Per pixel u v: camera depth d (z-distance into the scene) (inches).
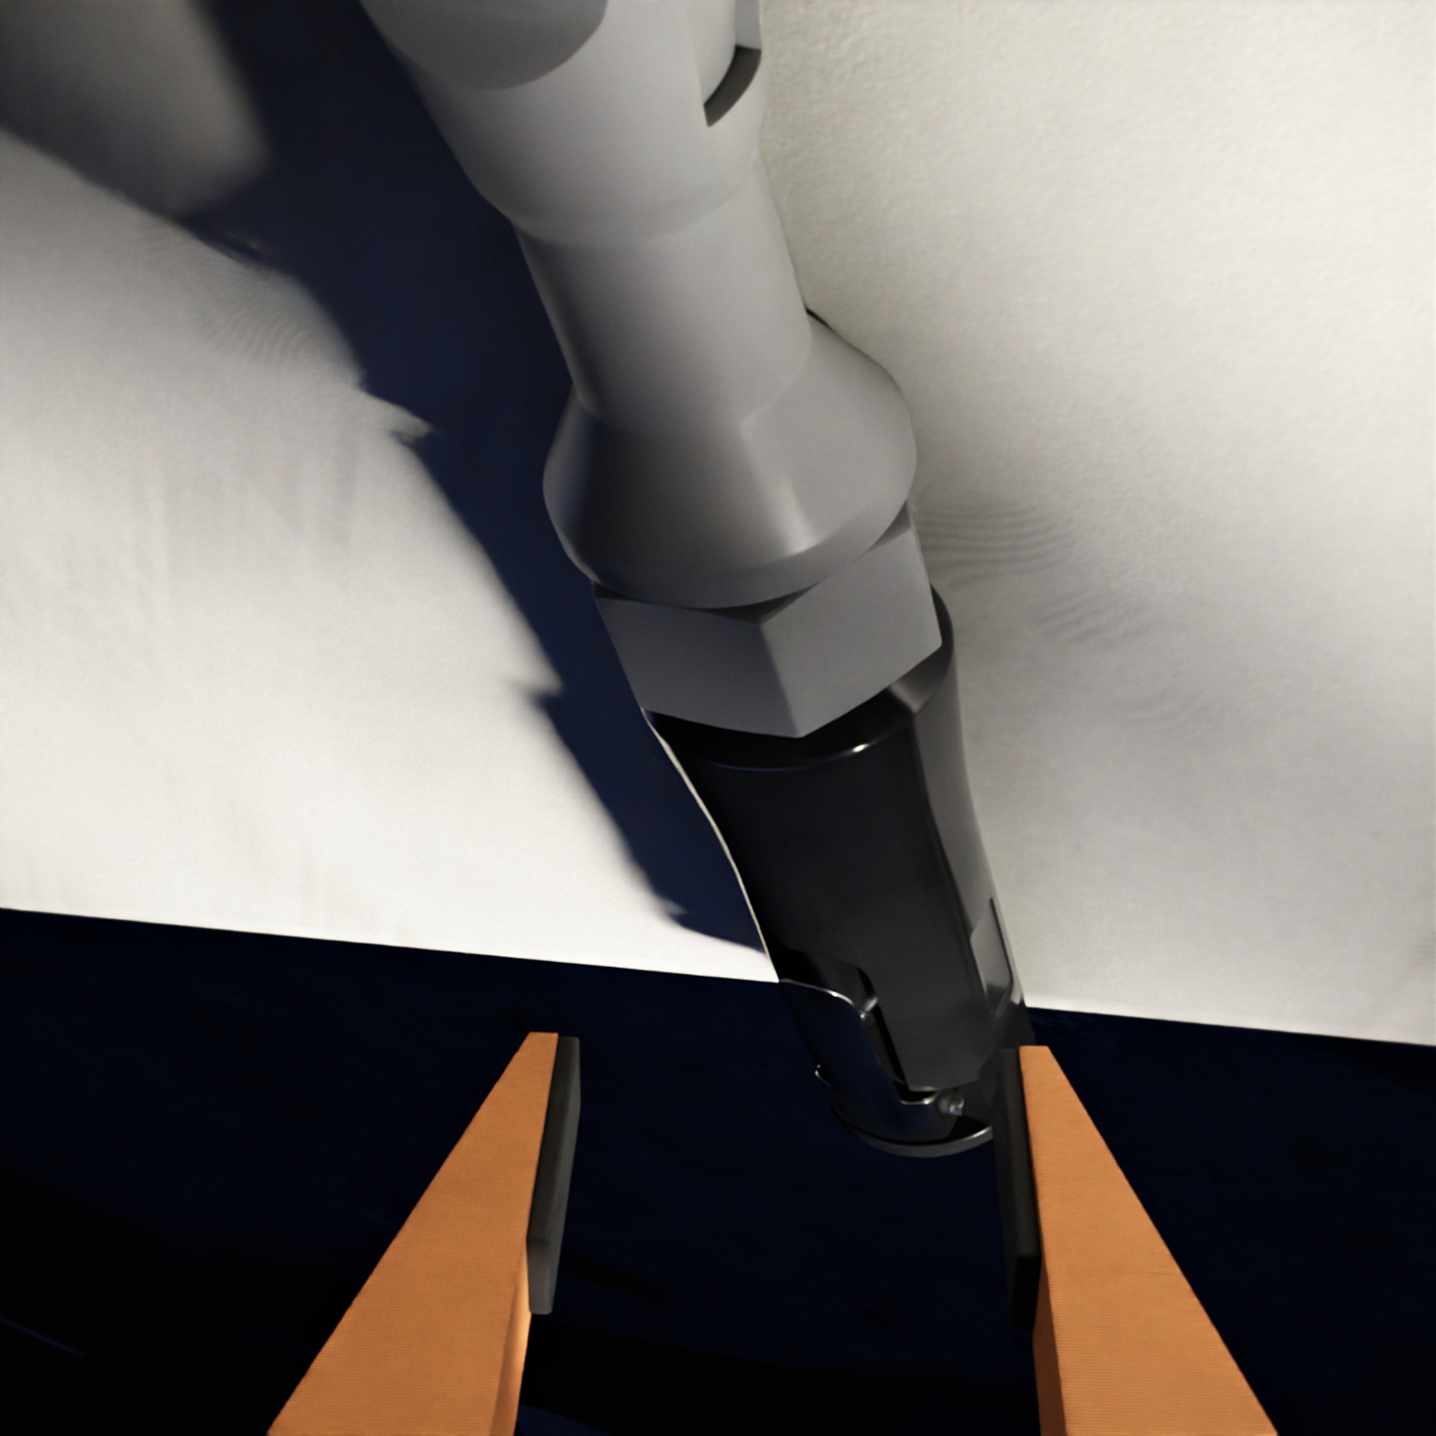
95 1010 101.52
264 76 11.32
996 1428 97.40
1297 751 12.50
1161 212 10.02
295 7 10.89
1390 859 12.94
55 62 11.77
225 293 12.72
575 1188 97.83
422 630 14.64
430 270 11.98
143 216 12.46
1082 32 9.45
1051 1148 9.05
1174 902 14.02
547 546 13.48
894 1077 14.46
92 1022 102.76
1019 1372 96.20
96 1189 120.94
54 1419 125.42
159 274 12.80
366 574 14.37
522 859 16.47
